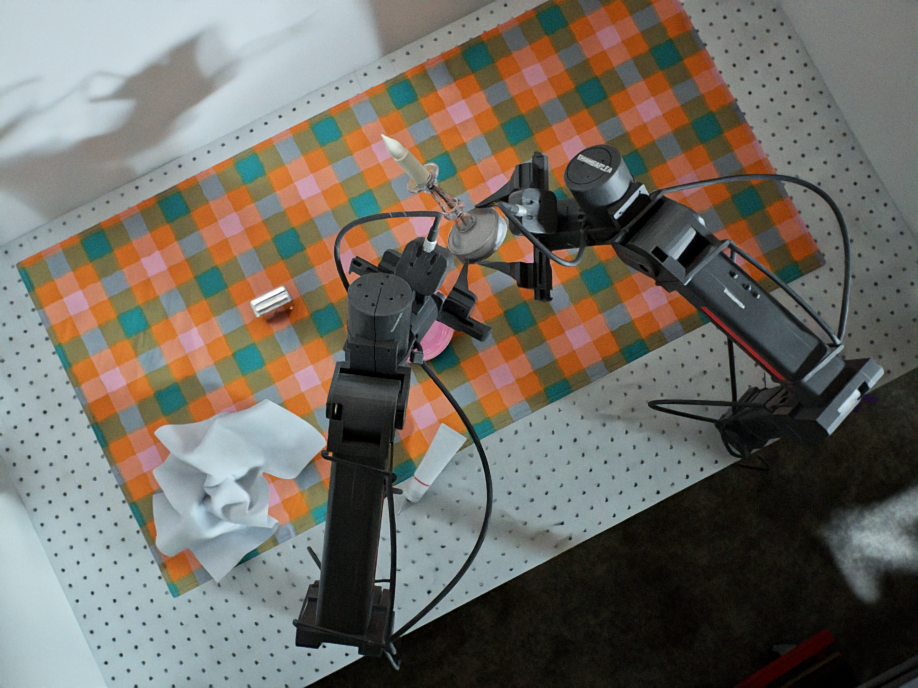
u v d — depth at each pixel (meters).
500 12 1.350
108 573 1.275
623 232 0.864
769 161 1.325
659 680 2.074
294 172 1.327
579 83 1.338
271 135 1.334
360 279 0.817
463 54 1.343
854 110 1.299
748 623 2.084
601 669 2.077
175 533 1.206
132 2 0.916
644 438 1.288
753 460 2.120
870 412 2.129
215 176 1.328
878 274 1.309
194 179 1.327
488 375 1.297
